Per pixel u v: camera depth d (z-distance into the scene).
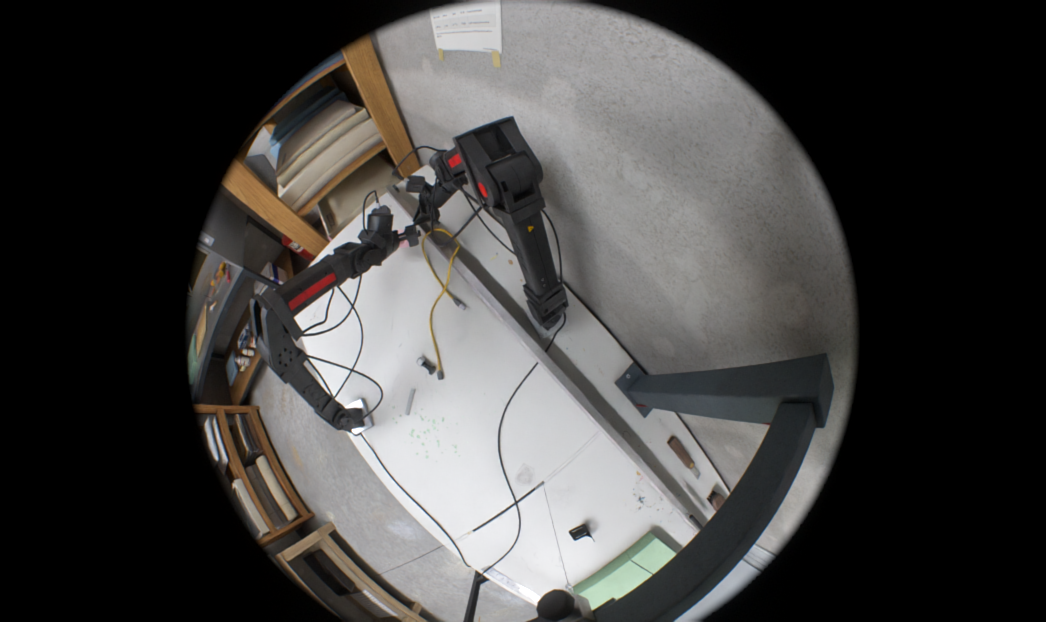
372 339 0.593
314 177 0.515
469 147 0.234
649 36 0.062
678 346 0.413
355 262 0.371
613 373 0.586
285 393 1.360
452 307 0.613
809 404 0.098
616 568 0.425
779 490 0.081
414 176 0.453
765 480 0.099
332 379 0.566
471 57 0.200
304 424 1.321
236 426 0.925
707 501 0.499
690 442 0.546
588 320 0.612
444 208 0.678
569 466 0.538
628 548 0.475
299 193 0.507
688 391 0.327
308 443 1.290
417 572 1.105
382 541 1.157
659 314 0.406
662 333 0.436
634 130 0.182
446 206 0.680
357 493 1.239
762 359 0.227
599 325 0.610
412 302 0.615
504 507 0.513
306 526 1.086
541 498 0.520
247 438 0.967
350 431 0.461
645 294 0.404
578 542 0.488
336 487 1.232
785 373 0.148
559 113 0.233
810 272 0.103
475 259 0.641
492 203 0.288
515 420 0.561
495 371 0.583
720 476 0.549
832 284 0.079
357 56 0.201
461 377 0.579
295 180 0.452
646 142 0.185
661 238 0.282
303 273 0.279
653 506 0.507
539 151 0.332
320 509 1.162
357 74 0.264
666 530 0.485
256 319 0.215
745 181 0.122
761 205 0.123
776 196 0.100
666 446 0.546
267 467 1.007
